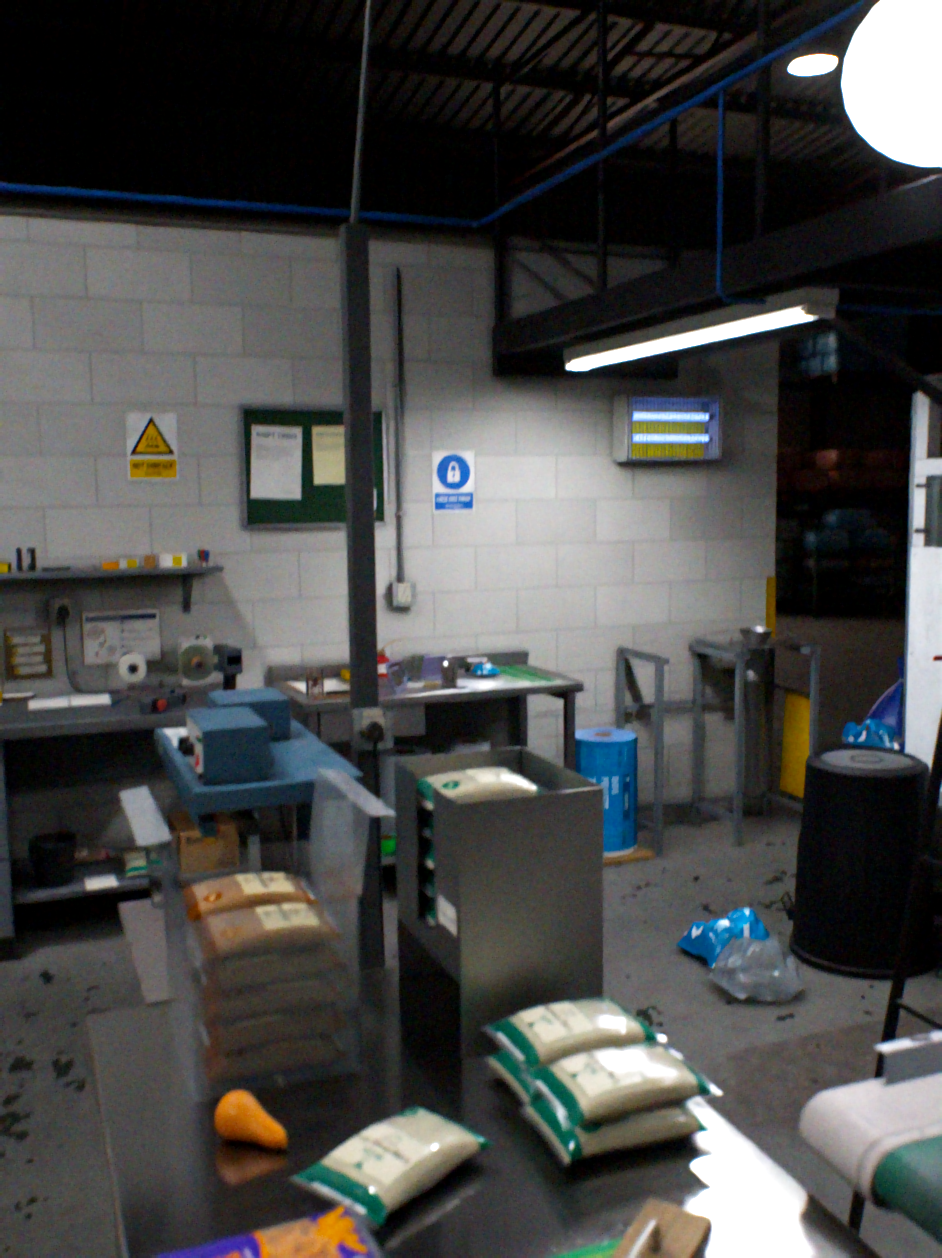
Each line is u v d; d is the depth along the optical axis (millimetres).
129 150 12660
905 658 4337
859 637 12815
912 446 4245
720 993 3876
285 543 4949
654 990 3905
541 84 12101
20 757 4605
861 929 3972
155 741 2802
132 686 4699
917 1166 1491
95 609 4697
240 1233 1563
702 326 3792
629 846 5297
